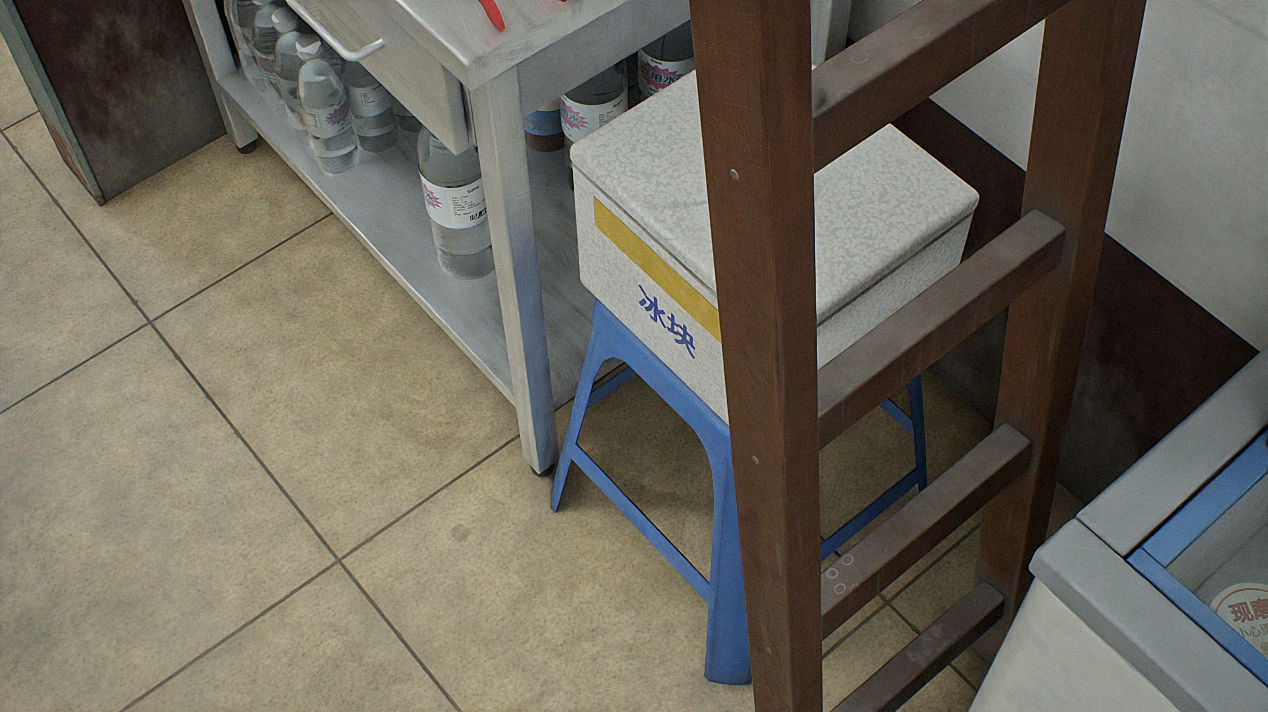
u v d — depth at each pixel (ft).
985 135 5.444
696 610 6.036
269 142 6.856
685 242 4.344
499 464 6.440
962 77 5.363
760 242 3.030
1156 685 3.164
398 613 6.043
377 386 6.679
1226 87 4.392
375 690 5.853
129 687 5.868
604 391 6.002
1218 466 3.383
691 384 4.841
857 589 4.443
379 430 6.546
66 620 6.037
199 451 6.494
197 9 6.653
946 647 5.336
